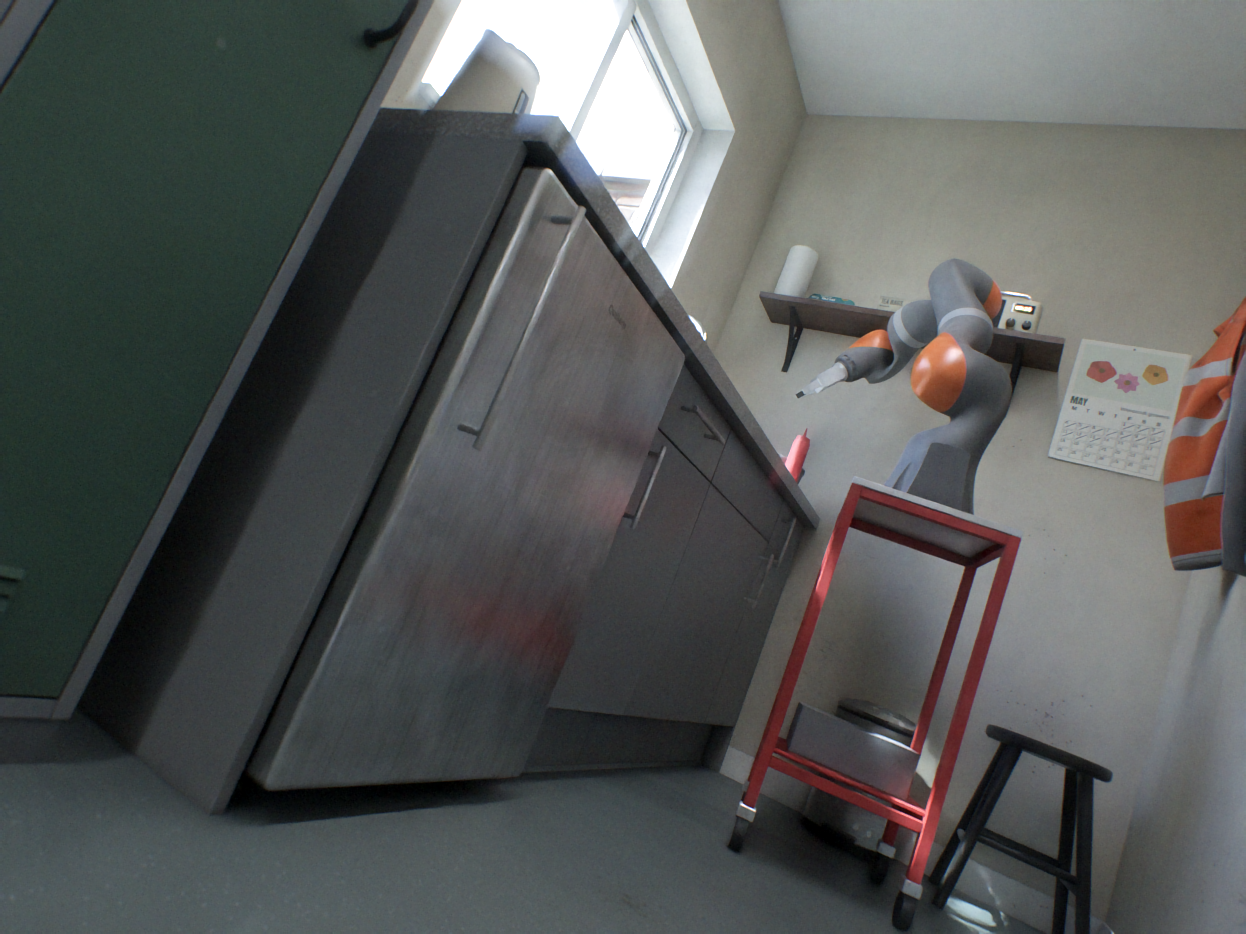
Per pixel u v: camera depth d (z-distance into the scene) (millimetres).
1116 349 2439
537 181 973
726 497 1919
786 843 1842
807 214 3063
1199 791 1526
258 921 668
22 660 738
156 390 782
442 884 883
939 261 2777
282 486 941
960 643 2345
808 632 1654
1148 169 2590
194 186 765
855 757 1632
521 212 965
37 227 662
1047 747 1850
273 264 857
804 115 3204
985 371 1834
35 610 737
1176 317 2405
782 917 1267
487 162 987
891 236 2885
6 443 682
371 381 939
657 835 1454
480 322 938
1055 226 2651
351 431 925
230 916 659
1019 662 2267
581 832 1284
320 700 864
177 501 830
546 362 1069
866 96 3006
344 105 883
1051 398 2473
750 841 1712
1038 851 2009
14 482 695
